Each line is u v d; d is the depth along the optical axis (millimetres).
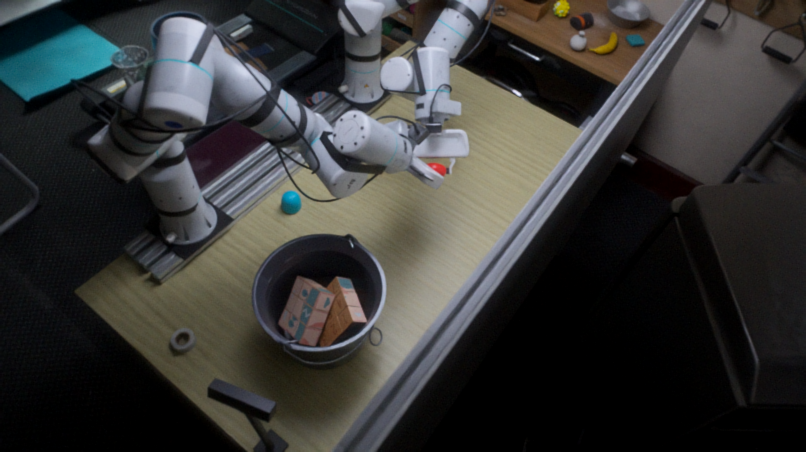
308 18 3061
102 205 2412
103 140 1104
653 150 2645
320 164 1154
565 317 2285
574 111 2367
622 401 1770
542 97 2864
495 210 1697
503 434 1966
